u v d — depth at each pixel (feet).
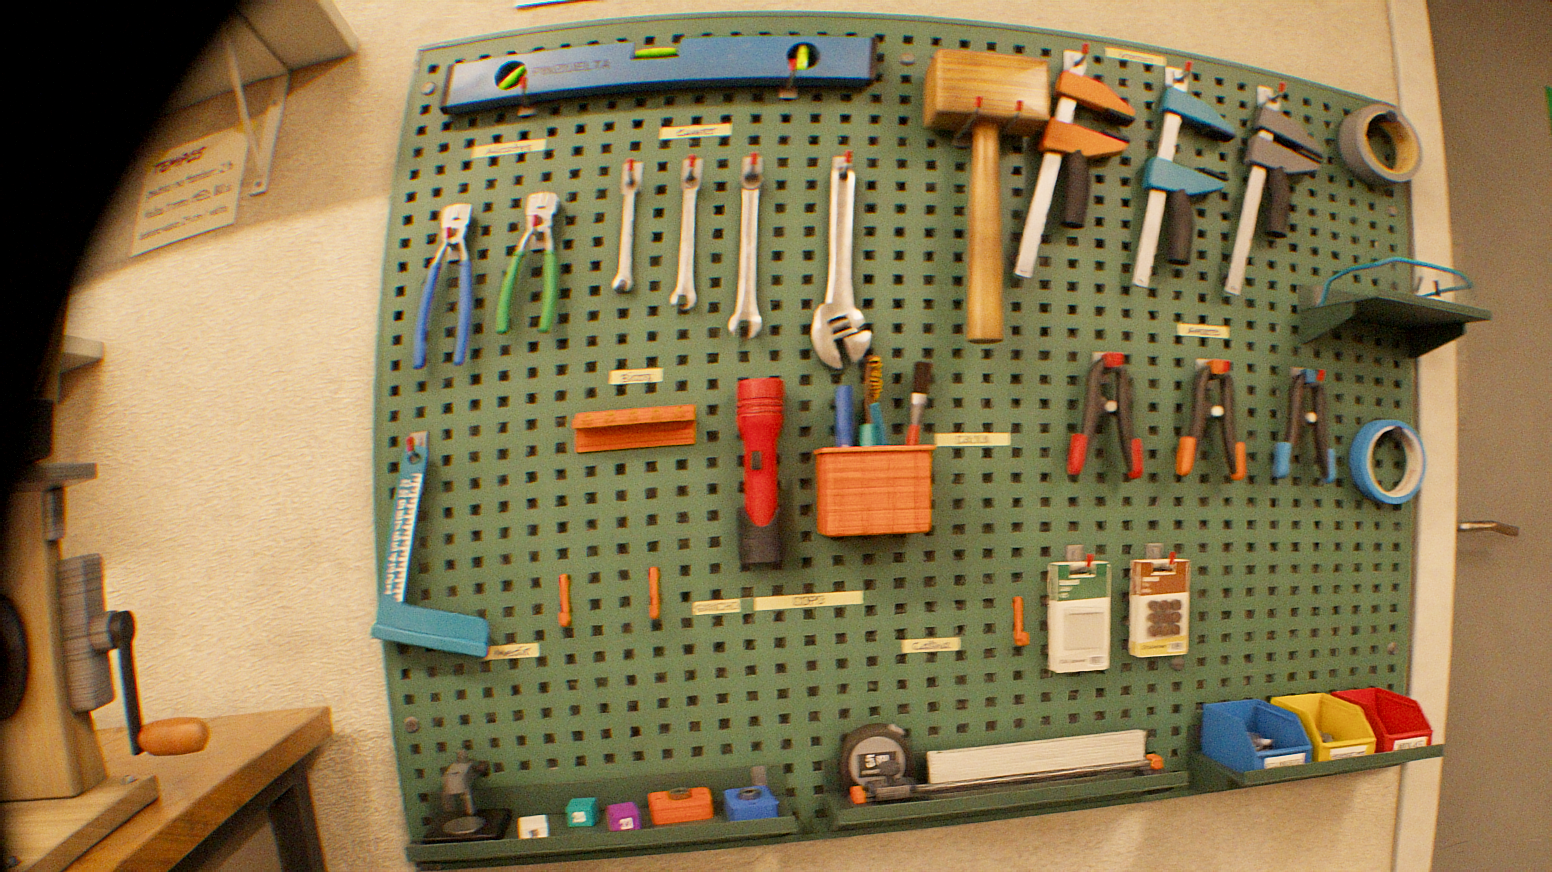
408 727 2.640
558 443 2.741
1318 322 3.381
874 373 2.919
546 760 2.849
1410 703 3.691
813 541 3.039
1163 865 3.809
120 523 2.088
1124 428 3.219
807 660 3.106
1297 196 3.385
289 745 2.152
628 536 2.822
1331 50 3.383
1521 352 4.436
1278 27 3.283
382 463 2.461
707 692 3.007
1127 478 3.449
